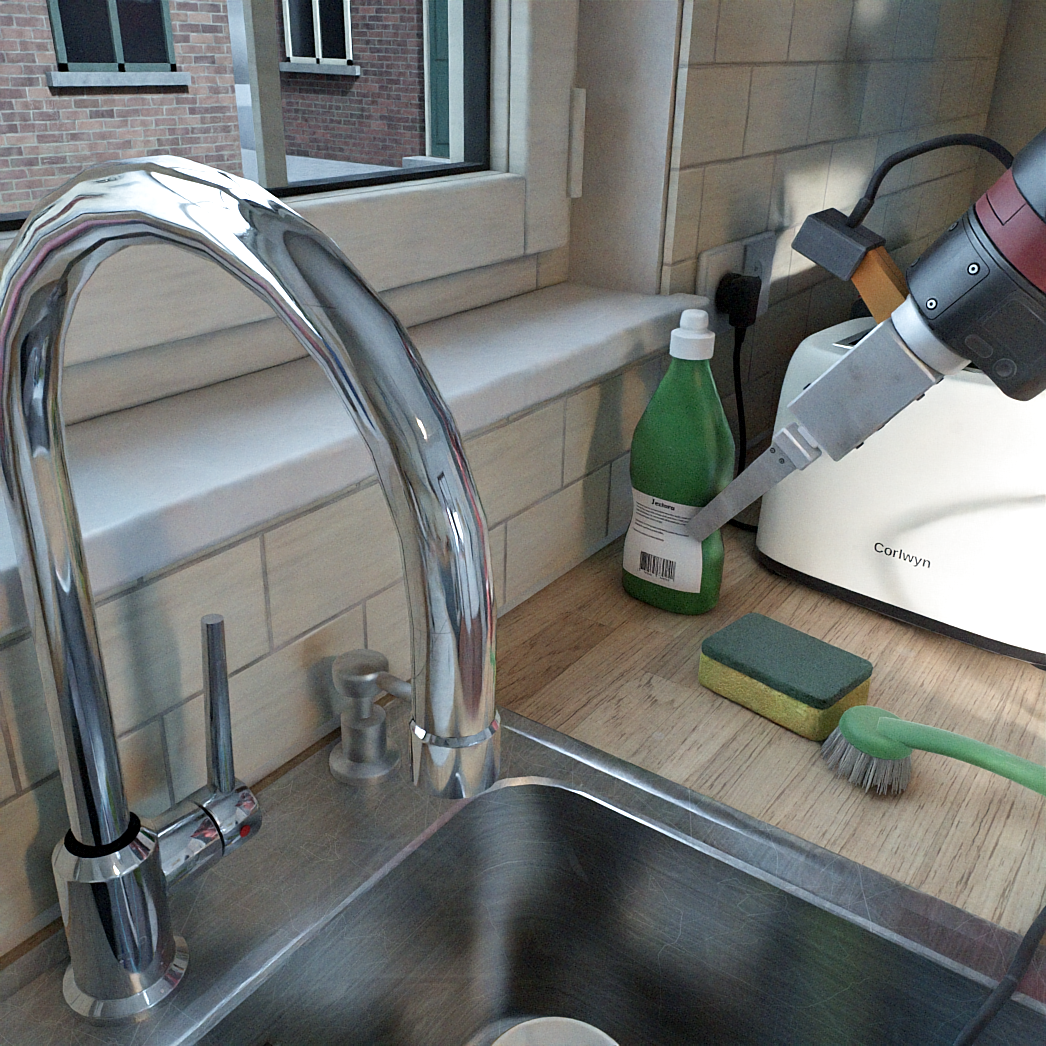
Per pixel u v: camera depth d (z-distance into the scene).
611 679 0.703
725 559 0.871
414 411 0.245
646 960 0.602
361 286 0.250
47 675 0.395
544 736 0.638
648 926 0.594
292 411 0.584
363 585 0.638
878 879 0.535
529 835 0.616
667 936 0.587
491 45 0.771
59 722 0.403
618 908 0.603
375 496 0.625
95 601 0.480
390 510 0.255
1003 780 0.616
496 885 0.621
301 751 0.625
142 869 0.435
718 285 0.926
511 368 0.670
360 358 0.245
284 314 0.252
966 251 0.575
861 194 1.204
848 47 1.054
